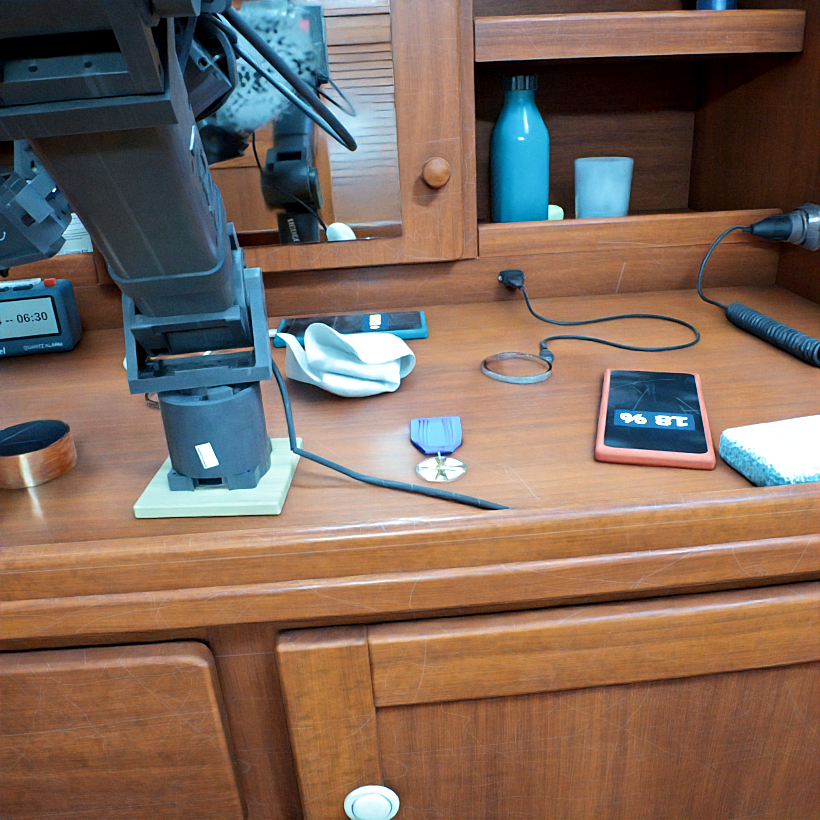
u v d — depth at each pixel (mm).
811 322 702
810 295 775
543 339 680
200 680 379
